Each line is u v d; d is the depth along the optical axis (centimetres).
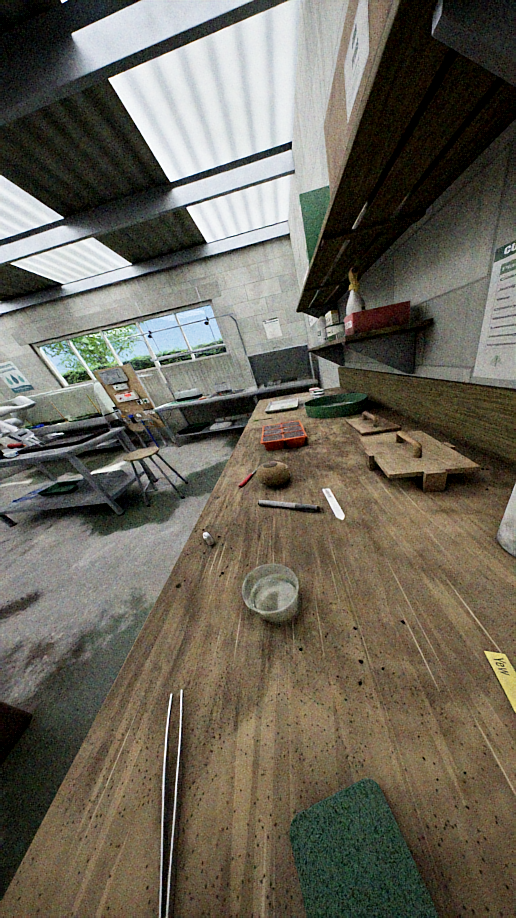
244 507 53.9
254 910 14.0
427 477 45.5
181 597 34.8
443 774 17.1
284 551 39.5
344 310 143.4
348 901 12.6
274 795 17.5
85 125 141.4
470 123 35.9
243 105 144.3
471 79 29.3
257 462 77.0
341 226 58.9
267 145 173.2
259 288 308.5
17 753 74.6
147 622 32.1
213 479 238.1
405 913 12.1
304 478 61.4
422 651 23.8
